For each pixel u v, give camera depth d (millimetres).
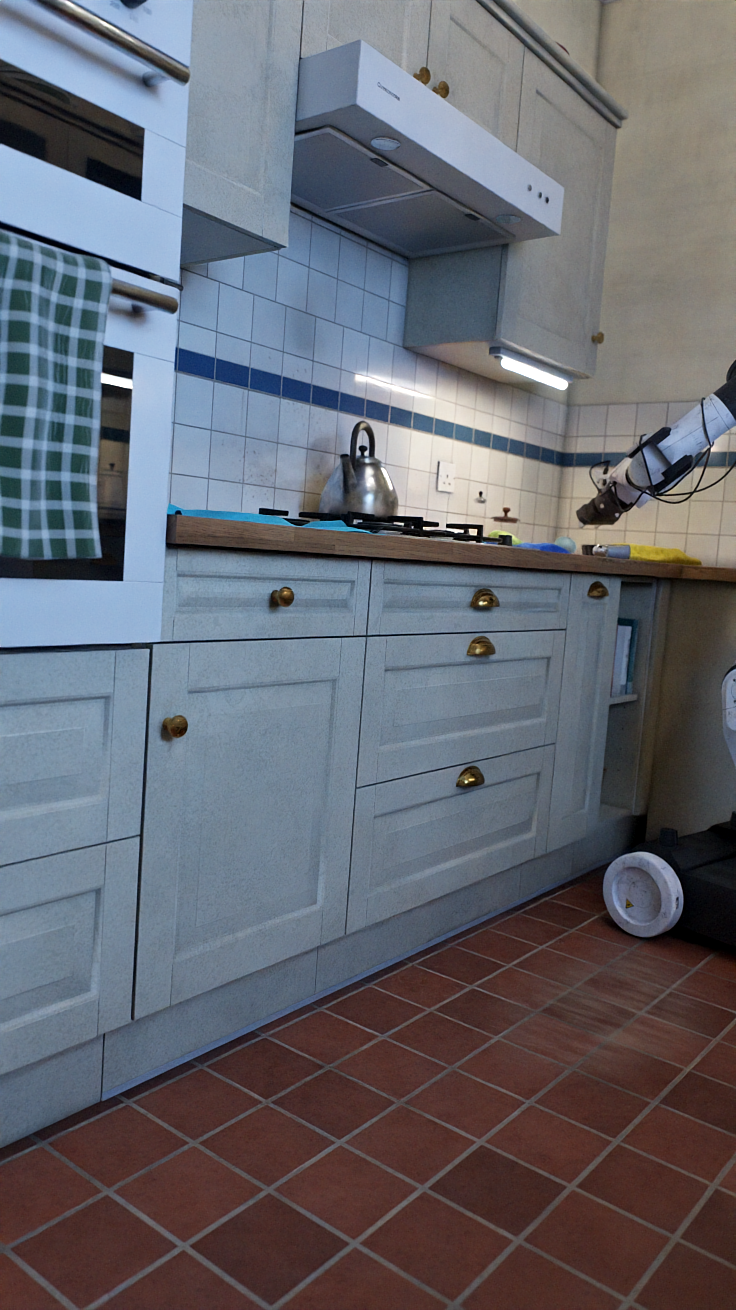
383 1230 1283
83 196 1223
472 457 3063
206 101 1709
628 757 2955
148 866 1465
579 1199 1375
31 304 1100
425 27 2150
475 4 2283
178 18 1303
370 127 1884
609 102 2781
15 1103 1406
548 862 2664
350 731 1810
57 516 1173
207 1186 1345
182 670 1472
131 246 1287
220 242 1896
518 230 2404
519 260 2560
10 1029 1310
